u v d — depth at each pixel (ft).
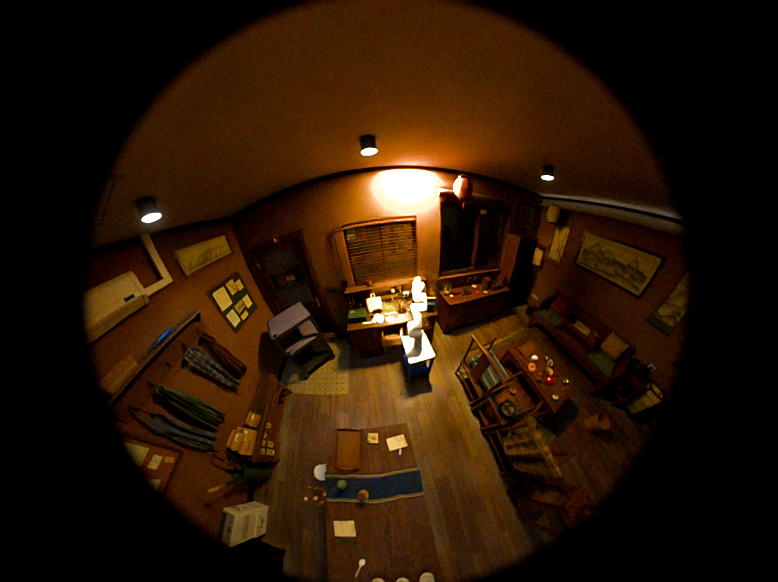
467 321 7.942
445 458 2.762
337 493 1.193
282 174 2.661
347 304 7.557
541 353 4.066
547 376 3.122
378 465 1.860
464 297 7.144
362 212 5.259
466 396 4.773
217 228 3.199
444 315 7.748
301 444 3.281
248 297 5.190
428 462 2.758
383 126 1.634
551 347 5.063
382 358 7.380
